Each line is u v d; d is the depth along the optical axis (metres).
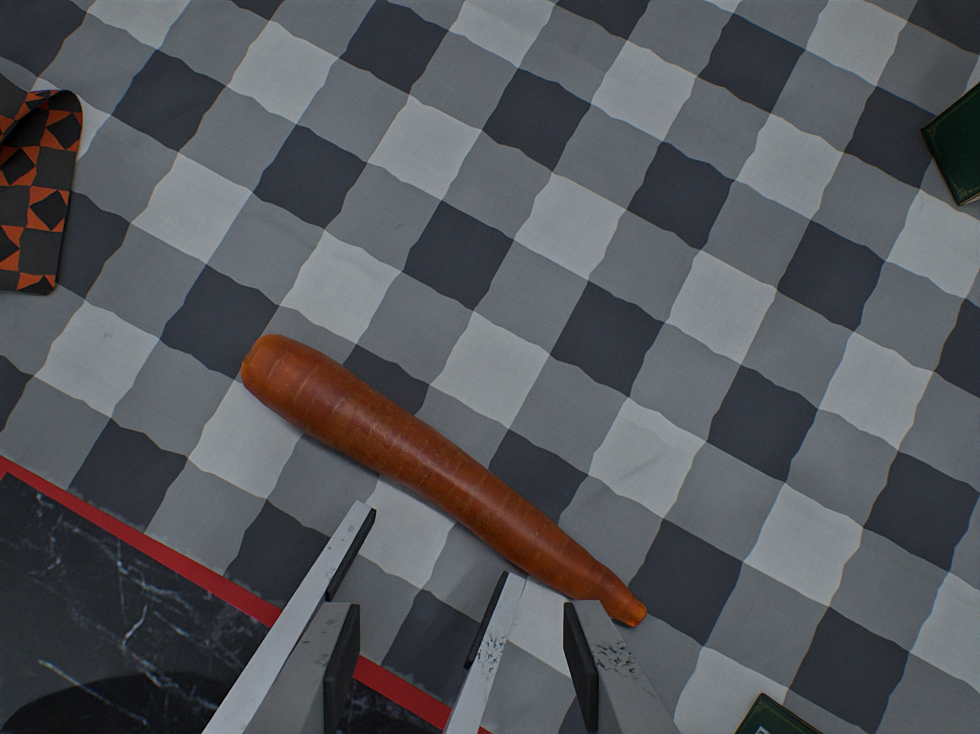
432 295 0.295
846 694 0.273
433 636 0.273
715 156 0.310
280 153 0.306
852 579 0.281
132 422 0.285
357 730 0.268
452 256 0.299
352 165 0.306
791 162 0.310
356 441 0.262
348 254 0.298
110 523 0.278
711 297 0.300
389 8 0.319
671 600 0.278
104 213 0.299
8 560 0.275
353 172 0.305
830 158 0.312
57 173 0.297
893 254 0.305
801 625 0.277
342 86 0.312
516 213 0.304
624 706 0.119
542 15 0.320
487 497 0.262
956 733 0.272
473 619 0.275
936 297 0.302
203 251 0.298
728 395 0.292
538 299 0.298
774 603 0.279
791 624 0.277
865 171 0.311
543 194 0.306
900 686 0.274
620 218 0.305
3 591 0.273
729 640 0.276
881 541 0.283
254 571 0.276
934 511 0.286
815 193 0.308
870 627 0.278
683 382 0.293
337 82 0.312
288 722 0.114
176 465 0.282
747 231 0.305
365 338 0.293
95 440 0.283
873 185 0.310
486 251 0.300
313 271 0.297
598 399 0.290
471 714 0.223
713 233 0.304
